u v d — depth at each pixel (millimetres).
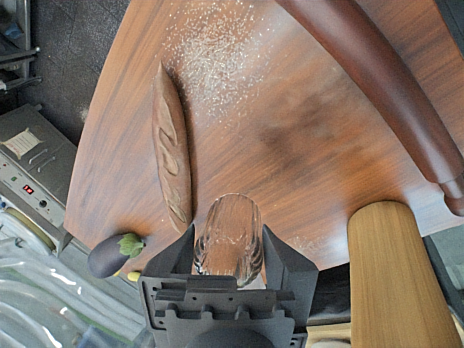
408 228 247
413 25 163
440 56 169
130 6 227
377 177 274
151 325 137
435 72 178
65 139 1590
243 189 363
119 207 528
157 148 319
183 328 114
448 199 226
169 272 132
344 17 147
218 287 121
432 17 155
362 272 243
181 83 278
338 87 223
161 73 254
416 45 171
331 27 155
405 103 169
